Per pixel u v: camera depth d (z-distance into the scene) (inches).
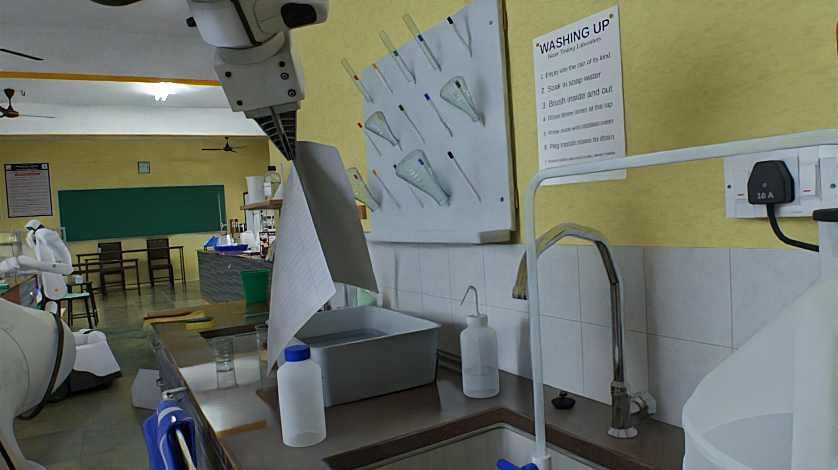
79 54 217.21
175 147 514.83
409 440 36.40
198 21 19.35
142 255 500.35
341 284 81.71
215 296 330.31
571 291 41.54
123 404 152.82
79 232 472.53
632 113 35.84
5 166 442.84
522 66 44.63
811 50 26.14
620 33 36.06
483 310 51.49
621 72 36.16
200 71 242.41
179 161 516.84
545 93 42.47
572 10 39.48
